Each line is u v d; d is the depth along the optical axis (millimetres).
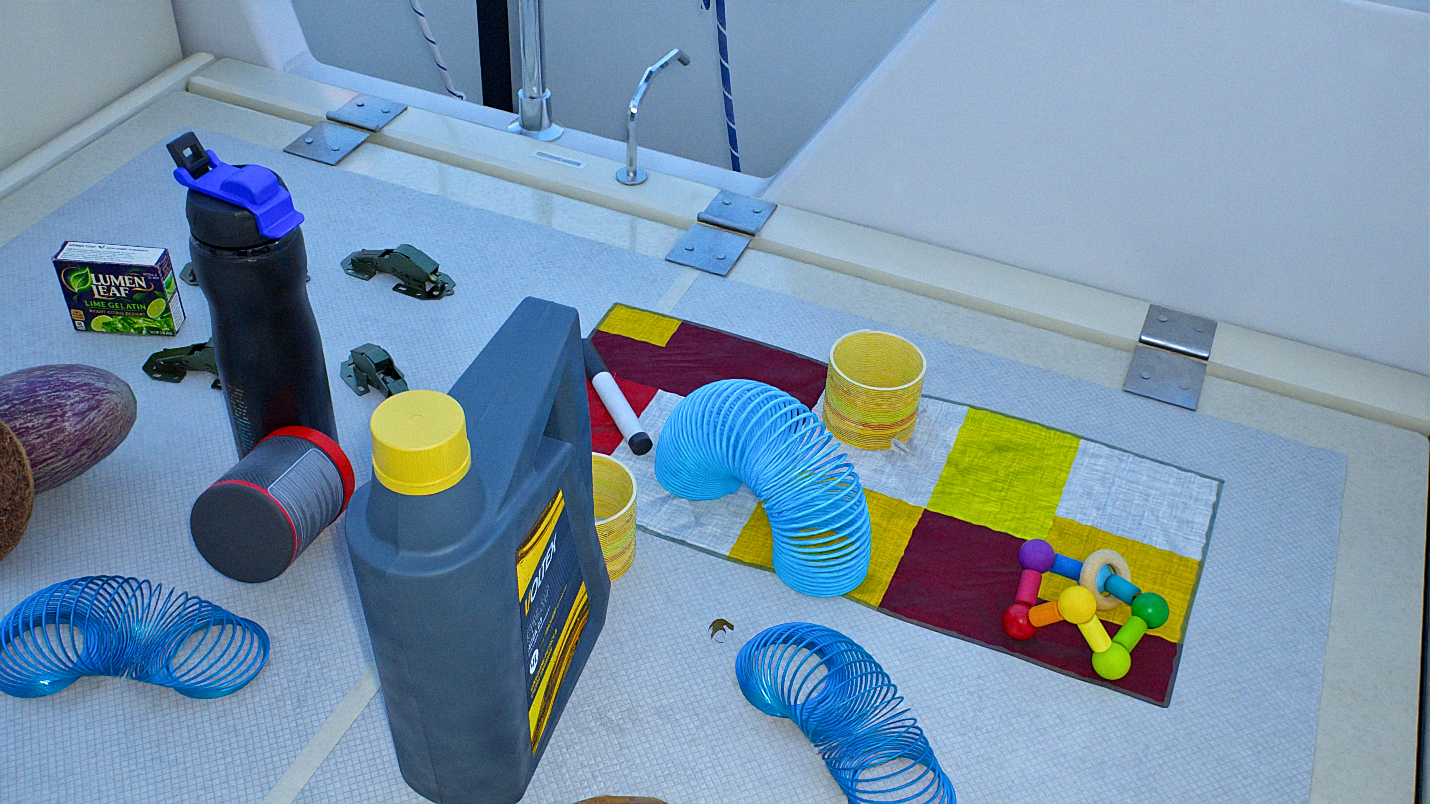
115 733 859
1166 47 1127
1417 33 1046
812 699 892
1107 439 1111
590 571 891
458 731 764
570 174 1383
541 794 839
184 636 910
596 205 1348
